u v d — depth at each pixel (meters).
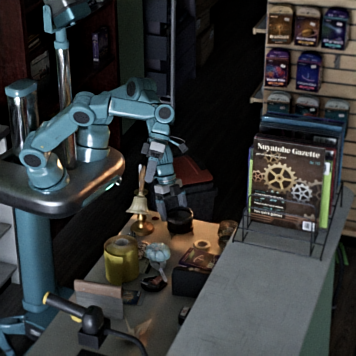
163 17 5.600
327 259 2.476
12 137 3.324
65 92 3.120
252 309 2.283
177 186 2.947
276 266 2.454
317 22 3.932
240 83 6.497
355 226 4.387
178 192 2.951
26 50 4.051
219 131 5.756
